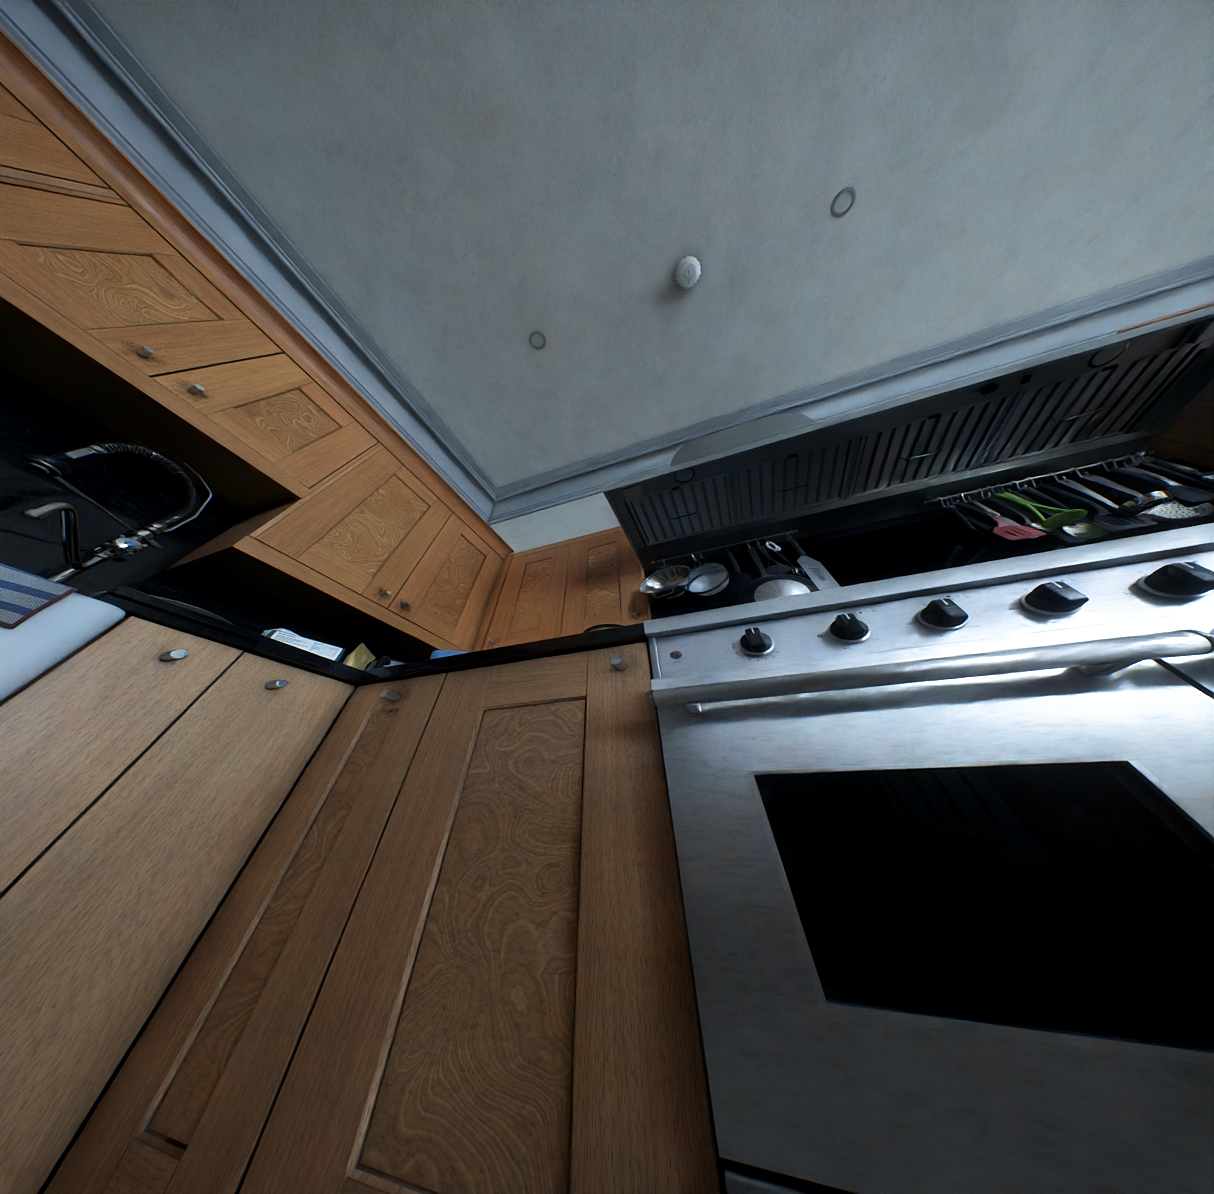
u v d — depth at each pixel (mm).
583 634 621
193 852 488
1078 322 1761
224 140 1279
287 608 1240
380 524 1359
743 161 1327
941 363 1919
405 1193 268
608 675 559
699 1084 257
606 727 493
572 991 319
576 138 1280
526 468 2487
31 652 408
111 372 782
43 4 1059
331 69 1159
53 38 1092
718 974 280
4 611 395
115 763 451
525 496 2686
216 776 531
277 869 506
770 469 1189
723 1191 228
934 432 1080
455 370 1940
